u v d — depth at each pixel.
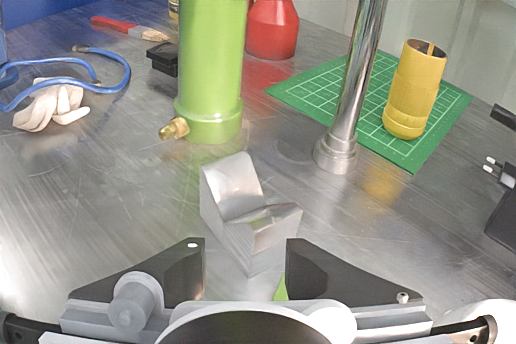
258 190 0.301
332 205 0.347
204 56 0.339
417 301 0.120
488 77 0.583
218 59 0.343
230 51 0.344
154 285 0.113
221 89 0.365
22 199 0.310
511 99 0.566
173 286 0.155
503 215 0.305
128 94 0.465
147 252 0.287
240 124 0.412
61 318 0.105
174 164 0.370
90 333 0.106
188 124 0.385
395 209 0.349
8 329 0.103
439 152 0.432
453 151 0.438
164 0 0.802
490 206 0.364
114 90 0.448
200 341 0.076
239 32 0.340
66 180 0.337
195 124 0.382
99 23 0.656
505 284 0.282
